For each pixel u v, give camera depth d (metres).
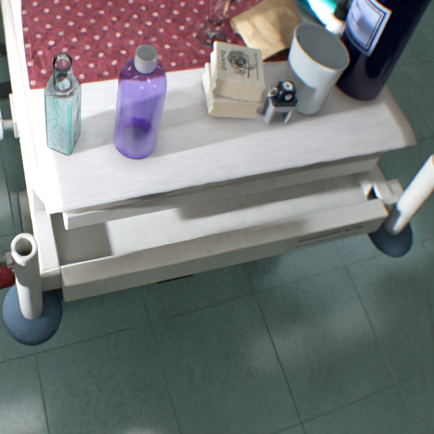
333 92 0.712
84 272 0.700
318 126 0.679
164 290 1.221
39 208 0.738
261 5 0.756
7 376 1.126
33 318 0.725
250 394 1.096
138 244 0.754
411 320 1.167
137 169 0.643
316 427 1.055
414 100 1.534
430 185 0.683
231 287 1.222
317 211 0.779
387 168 1.396
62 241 0.758
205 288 1.221
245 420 1.069
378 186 0.766
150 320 1.185
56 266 0.706
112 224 0.771
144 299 1.210
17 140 1.448
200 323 1.179
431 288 1.207
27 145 0.676
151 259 0.708
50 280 0.712
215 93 0.656
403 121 0.686
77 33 0.765
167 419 1.075
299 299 1.203
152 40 0.757
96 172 0.642
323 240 0.755
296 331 1.164
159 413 1.082
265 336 1.160
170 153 0.656
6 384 1.117
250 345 1.150
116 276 0.699
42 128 0.678
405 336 1.148
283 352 1.140
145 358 1.141
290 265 1.248
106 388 1.110
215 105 0.663
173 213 0.779
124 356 1.144
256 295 1.210
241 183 0.704
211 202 0.788
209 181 0.644
